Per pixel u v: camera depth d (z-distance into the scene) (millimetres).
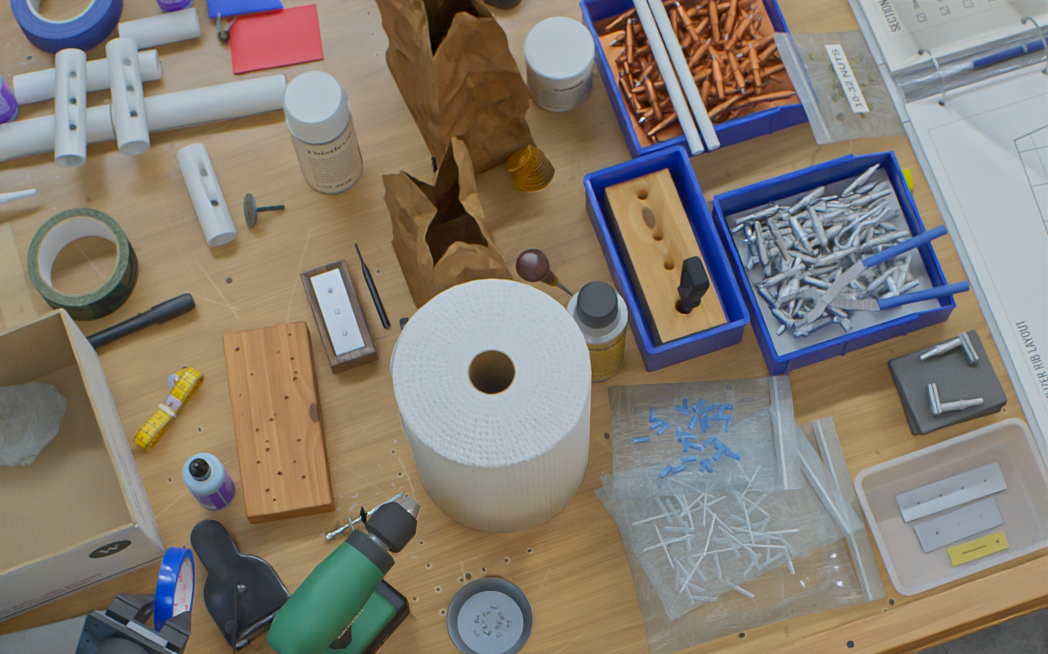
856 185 2346
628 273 2381
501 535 2344
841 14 2430
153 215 2394
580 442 2160
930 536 2340
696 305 2259
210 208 2362
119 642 2057
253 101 2379
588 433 2224
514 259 2387
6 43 2424
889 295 2338
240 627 2297
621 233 2326
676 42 2340
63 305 2322
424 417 2049
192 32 2401
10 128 2371
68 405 2359
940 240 2392
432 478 2197
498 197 2397
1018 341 2364
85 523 2341
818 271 2341
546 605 2334
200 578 2336
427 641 2328
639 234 2325
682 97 2331
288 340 2334
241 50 2419
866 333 2305
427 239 2389
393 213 2236
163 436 2358
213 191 2367
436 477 2173
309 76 2207
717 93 2360
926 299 2324
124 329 2357
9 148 2374
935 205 2398
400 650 2326
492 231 2392
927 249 2344
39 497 2344
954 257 2390
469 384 2054
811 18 2429
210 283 2383
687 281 2185
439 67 2156
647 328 2372
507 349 2058
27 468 2349
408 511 2137
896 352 2374
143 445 2335
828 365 2372
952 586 2338
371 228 2392
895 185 2378
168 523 2345
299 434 2320
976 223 2383
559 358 2057
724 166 2403
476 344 2059
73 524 2340
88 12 2378
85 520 2341
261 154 2404
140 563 2318
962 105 2403
